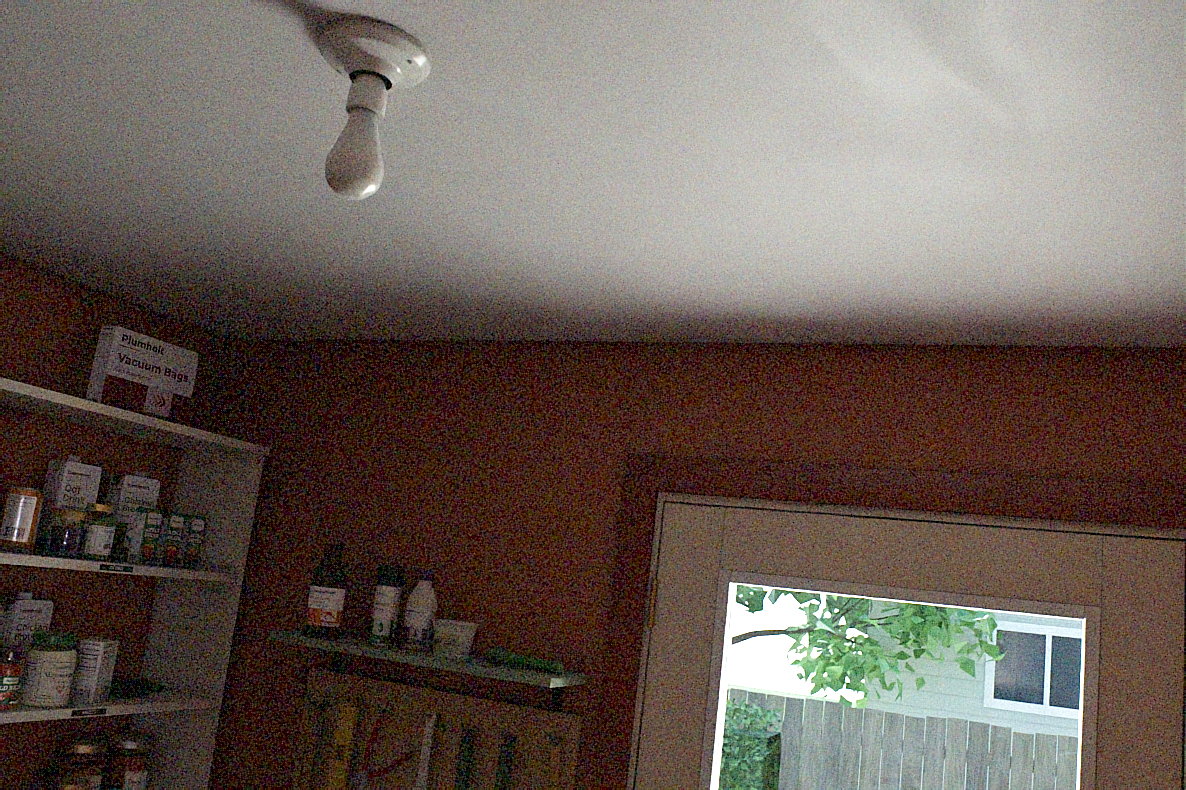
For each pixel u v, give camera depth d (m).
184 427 2.036
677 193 1.259
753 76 0.957
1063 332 1.629
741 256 1.459
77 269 1.975
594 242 1.475
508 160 1.220
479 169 1.257
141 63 1.073
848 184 1.172
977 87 0.926
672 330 1.909
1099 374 1.670
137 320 2.225
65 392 2.057
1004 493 1.673
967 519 1.702
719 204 1.278
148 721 2.219
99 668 1.908
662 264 1.536
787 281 1.545
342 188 0.950
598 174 1.230
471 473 2.110
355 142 0.948
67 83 1.141
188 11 0.955
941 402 1.763
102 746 2.038
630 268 1.574
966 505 1.693
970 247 1.317
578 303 1.803
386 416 2.230
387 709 2.043
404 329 2.159
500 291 1.786
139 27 0.996
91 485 2.024
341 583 2.036
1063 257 1.311
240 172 1.359
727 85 0.980
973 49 0.865
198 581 2.235
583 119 1.089
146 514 2.026
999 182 1.116
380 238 1.571
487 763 1.929
